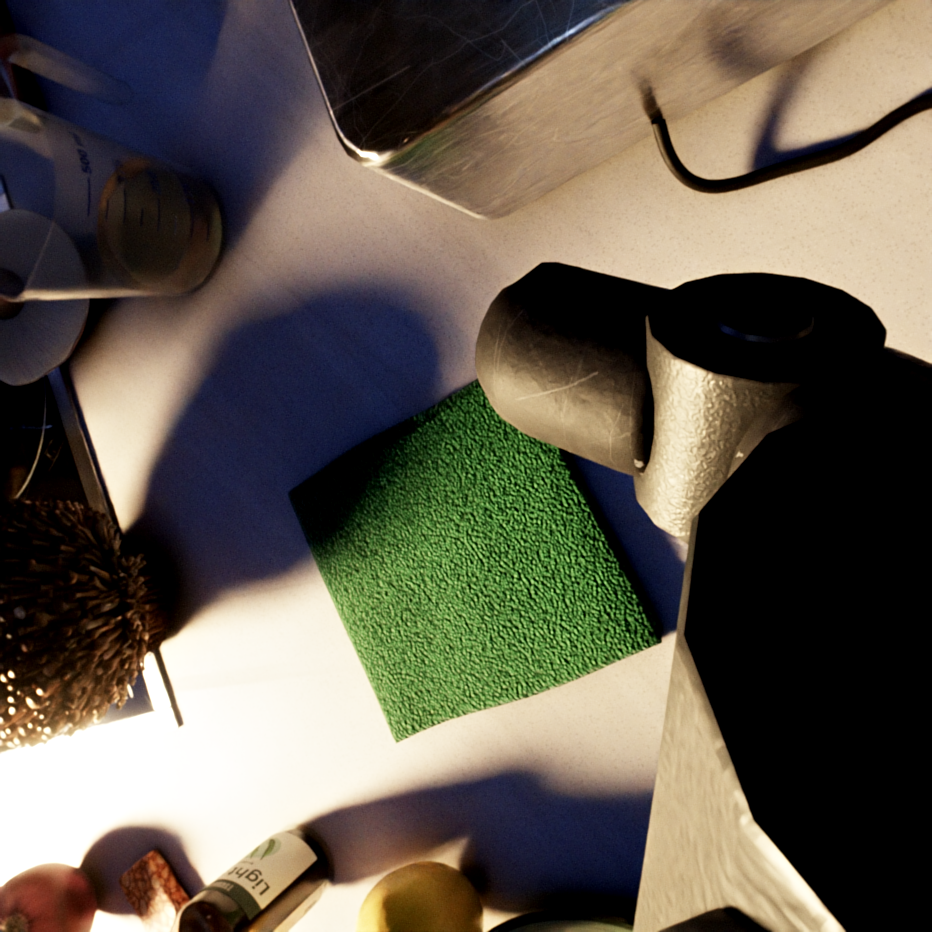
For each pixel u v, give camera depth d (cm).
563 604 37.9
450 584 40.5
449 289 40.5
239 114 45.5
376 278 42.4
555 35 24.3
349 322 43.4
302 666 47.1
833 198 32.4
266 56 44.3
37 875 54.2
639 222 35.9
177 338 49.2
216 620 49.8
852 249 32.3
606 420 7.0
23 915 52.0
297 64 43.4
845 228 32.3
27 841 61.0
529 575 38.5
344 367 43.9
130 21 48.6
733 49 28.5
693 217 34.9
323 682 46.5
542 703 40.3
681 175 33.1
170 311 49.2
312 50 28.3
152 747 53.5
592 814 39.6
